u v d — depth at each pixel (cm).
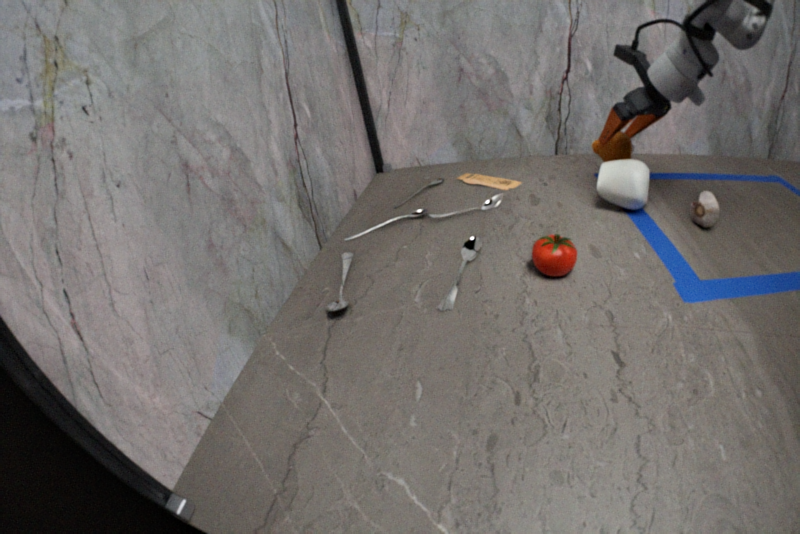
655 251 41.2
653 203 52.2
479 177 74.0
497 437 26.1
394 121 84.1
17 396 19.9
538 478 22.2
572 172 69.3
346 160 72.5
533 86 72.1
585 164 72.3
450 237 55.1
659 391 24.8
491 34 67.2
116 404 21.5
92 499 25.2
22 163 14.3
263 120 44.3
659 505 16.9
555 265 39.5
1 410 17.6
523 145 81.0
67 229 18.6
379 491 24.0
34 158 15.2
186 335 30.8
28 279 15.2
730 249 37.1
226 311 37.0
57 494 20.9
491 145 82.8
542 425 26.0
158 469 24.1
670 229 44.7
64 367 17.5
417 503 22.6
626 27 57.7
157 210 27.8
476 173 77.6
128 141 23.9
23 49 12.0
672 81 36.2
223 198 37.1
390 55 74.5
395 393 32.3
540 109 74.9
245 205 41.1
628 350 29.7
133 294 24.9
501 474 23.3
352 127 76.1
